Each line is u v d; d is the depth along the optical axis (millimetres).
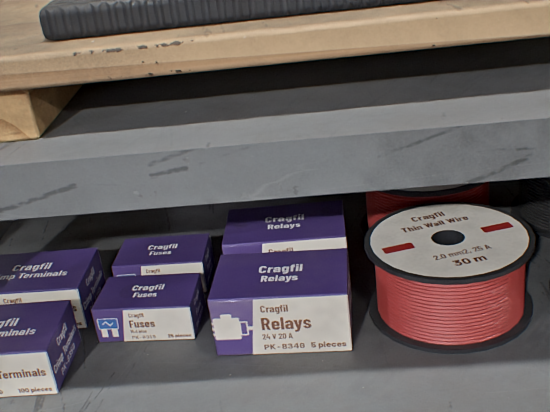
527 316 534
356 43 386
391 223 563
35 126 423
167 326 556
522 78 426
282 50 389
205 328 570
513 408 460
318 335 523
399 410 470
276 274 537
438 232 545
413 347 521
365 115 402
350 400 482
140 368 536
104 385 523
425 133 378
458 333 511
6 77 400
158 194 399
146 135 413
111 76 398
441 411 465
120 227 734
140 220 743
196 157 389
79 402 510
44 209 407
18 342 517
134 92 485
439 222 556
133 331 561
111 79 400
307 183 392
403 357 514
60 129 437
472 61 463
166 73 397
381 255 524
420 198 610
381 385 492
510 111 384
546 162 381
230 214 629
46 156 401
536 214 638
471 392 477
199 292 579
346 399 484
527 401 464
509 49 477
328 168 388
